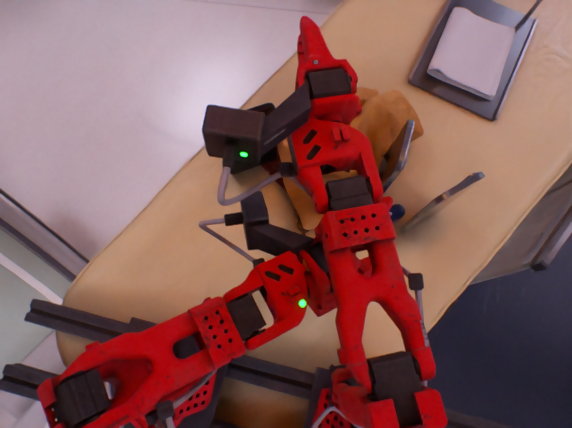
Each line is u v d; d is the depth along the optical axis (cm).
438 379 133.7
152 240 59.3
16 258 99.7
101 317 53.2
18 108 161.4
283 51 171.0
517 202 61.9
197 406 48.0
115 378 34.0
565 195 85.8
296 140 32.3
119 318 56.1
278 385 51.0
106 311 56.3
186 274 58.0
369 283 30.0
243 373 51.4
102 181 153.0
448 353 136.1
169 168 155.0
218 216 60.5
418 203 61.6
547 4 72.9
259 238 38.7
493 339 137.6
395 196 61.8
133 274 57.9
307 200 60.0
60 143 157.3
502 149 64.5
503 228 60.8
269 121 29.9
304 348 55.3
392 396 27.8
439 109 66.4
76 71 166.7
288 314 35.3
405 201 61.6
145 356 31.4
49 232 110.8
